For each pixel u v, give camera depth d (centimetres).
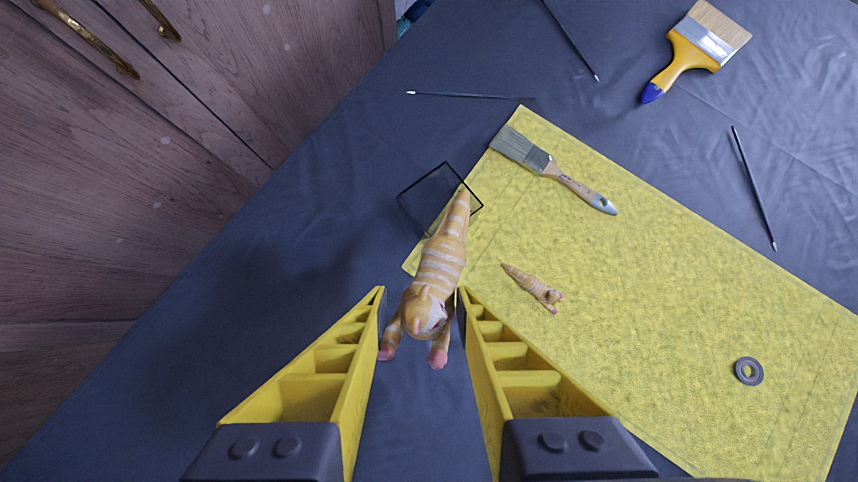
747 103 52.3
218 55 51.6
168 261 69.1
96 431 39.5
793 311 44.4
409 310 12.2
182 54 46.3
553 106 51.3
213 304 43.3
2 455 105.8
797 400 41.8
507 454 6.2
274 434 6.1
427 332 12.6
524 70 52.7
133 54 41.4
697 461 40.0
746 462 40.0
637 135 50.5
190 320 42.8
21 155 38.6
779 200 48.5
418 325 12.0
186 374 41.3
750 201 48.4
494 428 7.4
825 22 56.5
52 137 40.1
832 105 52.6
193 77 49.6
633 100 51.9
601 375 42.0
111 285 60.6
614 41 54.4
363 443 40.0
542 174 46.6
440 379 41.8
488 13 55.1
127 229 56.5
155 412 40.2
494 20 54.8
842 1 57.7
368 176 47.9
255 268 44.5
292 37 61.3
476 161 48.8
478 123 50.3
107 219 52.4
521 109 50.6
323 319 43.2
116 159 48.1
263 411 7.4
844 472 40.3
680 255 45.9
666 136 50.5
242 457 5.6
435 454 39.9
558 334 43.0
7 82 34.1
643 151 49.9
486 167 48.2
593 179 48.2
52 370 102.8
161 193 57.9
